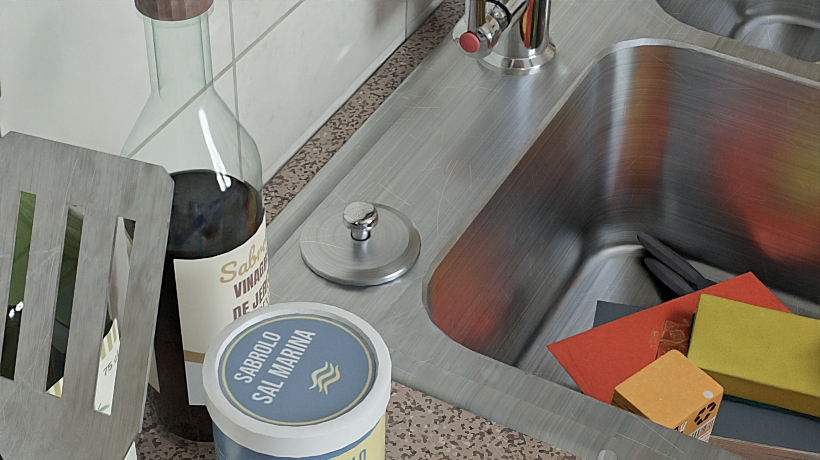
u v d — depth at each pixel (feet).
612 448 2.400
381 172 2.927
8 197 1.572
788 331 3.211
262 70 2.747
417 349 2.565
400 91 3.124
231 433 1.898
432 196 2.875
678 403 2.786
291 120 2.922
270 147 2.879
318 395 1.921
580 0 3.416
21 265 2.259
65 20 2.156
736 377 3.104
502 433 2.436
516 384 2.508
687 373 2.842
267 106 2.812
